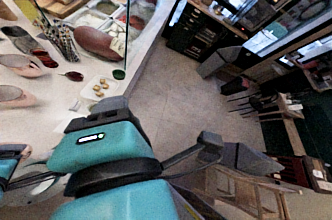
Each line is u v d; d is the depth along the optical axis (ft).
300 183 3.470
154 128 4.988
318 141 6.412
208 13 5.314
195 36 6.584
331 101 6.672
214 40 6.863
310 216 5.044
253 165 3.188
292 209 5.566
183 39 6.844
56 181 2.990
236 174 5.769
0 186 0.482
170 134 5.184
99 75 1.866
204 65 7.191
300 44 6.974
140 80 5.729
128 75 2.176
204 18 5.556
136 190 0.175
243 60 8.843
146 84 5.778
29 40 1.453
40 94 1.500
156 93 5.805
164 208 0.174
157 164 0.264
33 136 1.313
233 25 5.778
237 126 7.350
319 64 7.846
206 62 6.974
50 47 1.799
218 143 0.335
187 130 5.650
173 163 0.295
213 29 6.080
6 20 1.699
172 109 5.803
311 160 4.651
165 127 5.226
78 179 0.191
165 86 6.242
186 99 6.485
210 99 7.353
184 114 5.985
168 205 0.182
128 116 0.269
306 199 5.321
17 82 1.454
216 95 7.786
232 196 4.063
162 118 5.354
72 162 0.184
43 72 1.618
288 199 5.810
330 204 4.740
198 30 6.169
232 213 4.854
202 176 4.985
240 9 5.688
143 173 0.220
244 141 7.032
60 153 0.194
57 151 0.199
